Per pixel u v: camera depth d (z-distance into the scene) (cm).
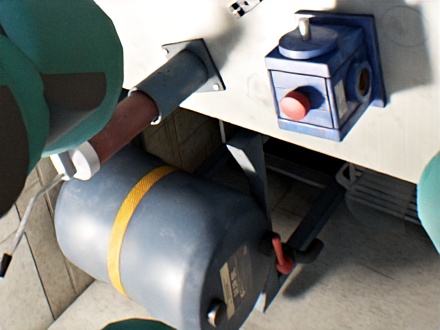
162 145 157.1
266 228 113.8
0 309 123.6
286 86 81.0
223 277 104.0
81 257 119.1
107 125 94.1
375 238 139.4
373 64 83.2
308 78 77.8
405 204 138.0
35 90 6.3
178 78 103.5
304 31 79.4
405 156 87.3
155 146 154.9
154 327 11.0
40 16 7.0
